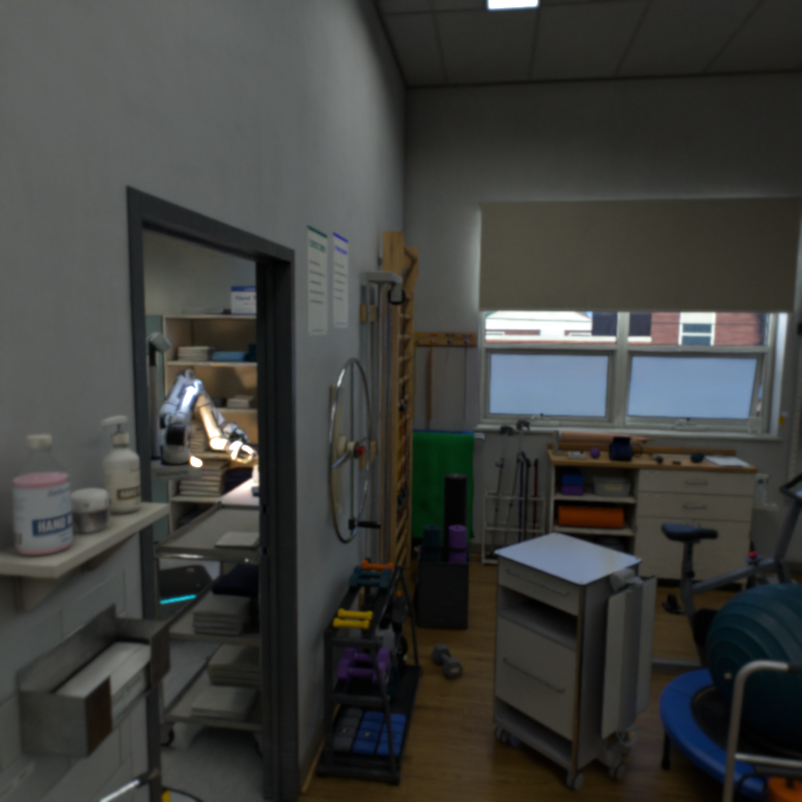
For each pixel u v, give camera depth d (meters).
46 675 1.055
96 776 1.209
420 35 4.012
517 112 4.782
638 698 2.616
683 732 2.597
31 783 1.034
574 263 4.772
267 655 2.441
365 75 3.422
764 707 2.398
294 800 2.496
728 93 4.561
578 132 4.736
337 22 2.811
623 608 2.471
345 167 3.034
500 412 5.279
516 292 4.856
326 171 2.701
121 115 1.228
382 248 3.905
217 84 1.639
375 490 4.078
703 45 4.107
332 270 2.847
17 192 0.968
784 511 4.834
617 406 5.083
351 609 3.454
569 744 2.688
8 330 0.958
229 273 5.249
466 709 3.122
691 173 4.657
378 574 3.116
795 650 2.357
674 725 2.645
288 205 2.223
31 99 0.991
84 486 1.148
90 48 1.129
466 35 4.004
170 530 5.111
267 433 2.326
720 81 4.560
